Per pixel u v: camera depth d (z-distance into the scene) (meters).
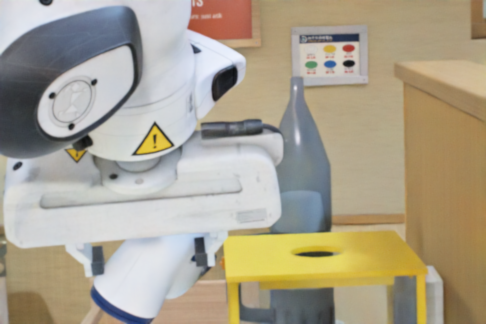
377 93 2.800
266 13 2.780
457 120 1.235
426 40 2.780
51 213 0.799
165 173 0.783
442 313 1.363
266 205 0.814
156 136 0.730
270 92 2.805
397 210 2.836
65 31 0.618
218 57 0.781
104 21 0.634
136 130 0.722
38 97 0.611
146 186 0.774
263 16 2.781
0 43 0.606
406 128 1.695
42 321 2.874
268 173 0.794
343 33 2.772
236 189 0.805
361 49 2.775
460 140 1.219
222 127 0.780
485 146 1.079
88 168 0.776
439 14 2.771
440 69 1.471
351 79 2.785
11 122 0.616
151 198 0.802
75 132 0.645
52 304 2.868
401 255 1.222
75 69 0.621
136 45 0.652
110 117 0.658
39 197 0.787
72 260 2.852
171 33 0.689
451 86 1.184
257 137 0.789
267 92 2.805
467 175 1.182
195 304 2.687
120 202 0.800
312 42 2.782
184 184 0.796
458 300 1.264
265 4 2.777
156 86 0.708
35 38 0.608
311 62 2.788
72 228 0.810
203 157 0.782
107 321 2.703
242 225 0.825
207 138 0.786
